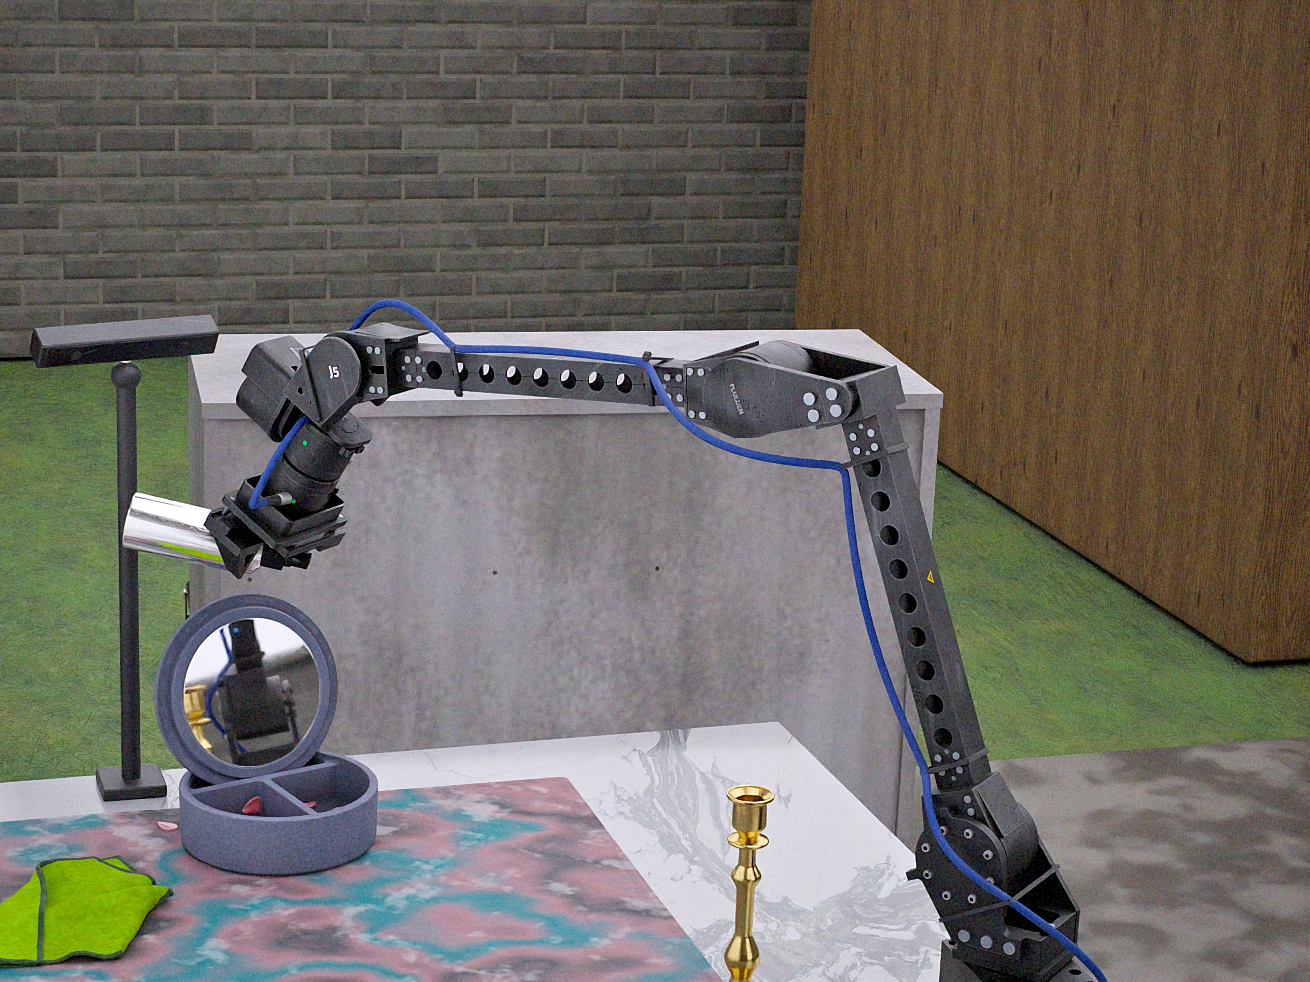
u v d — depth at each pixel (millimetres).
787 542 3353
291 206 8108
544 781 2658
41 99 7810
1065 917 2109
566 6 8194
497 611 3297
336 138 8093
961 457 7090
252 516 2379
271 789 2485
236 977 2218
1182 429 5939
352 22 8016
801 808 2618
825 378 2059
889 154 7470
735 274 8585
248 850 2403
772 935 2338
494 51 8165
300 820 2399
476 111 8198
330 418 2321
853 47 7690
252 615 2506
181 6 7857
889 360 3498
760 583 3360
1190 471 5913
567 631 3323
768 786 2670
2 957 2218
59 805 2554
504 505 3262
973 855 2071
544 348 2201
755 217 8554
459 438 3228
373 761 2693
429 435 3219
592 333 3586
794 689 3408
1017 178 6690
